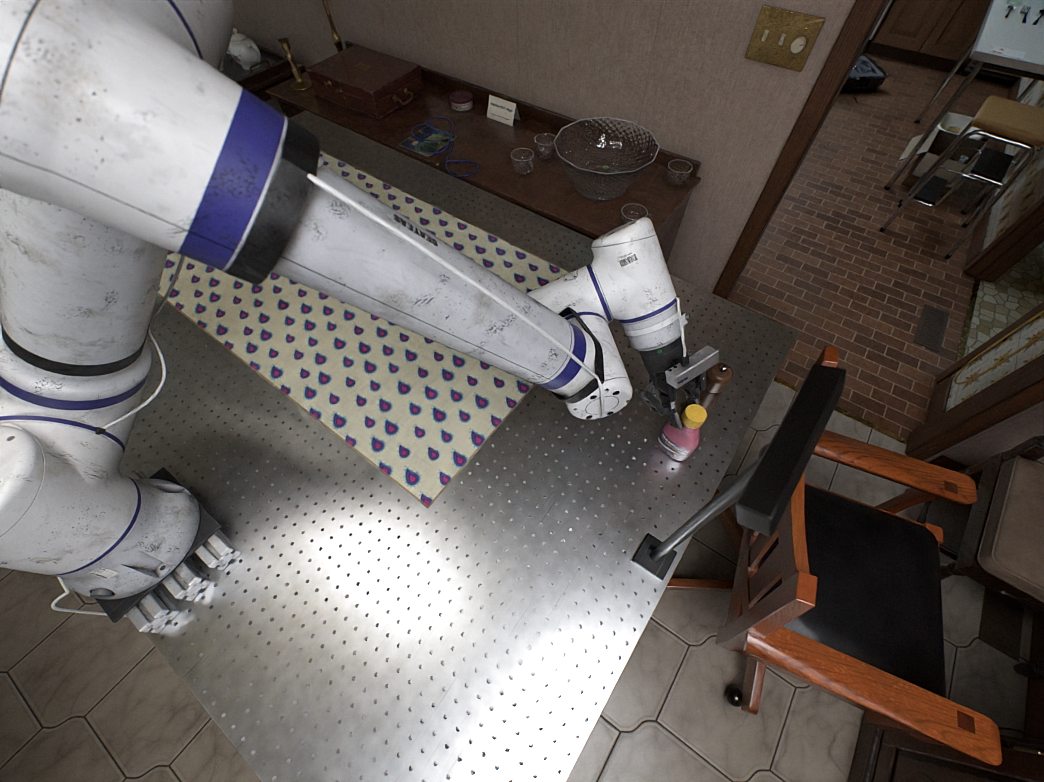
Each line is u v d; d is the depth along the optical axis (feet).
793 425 1.149
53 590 5.081
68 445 1.902
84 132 0.752
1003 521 3.906
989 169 7.218
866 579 3.556
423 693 2.177
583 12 4.456
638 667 4.659
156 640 2.304
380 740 2.078
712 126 4.505
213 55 1.102
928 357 6.867
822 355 2.925
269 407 3.071
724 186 4.864
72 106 0.730
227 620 2.354
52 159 0.760
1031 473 4.115
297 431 2.969
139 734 4.365
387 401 3.091
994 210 8.262
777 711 4.451
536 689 2.185
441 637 2.338
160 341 3.395
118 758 4.265
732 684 4.575
